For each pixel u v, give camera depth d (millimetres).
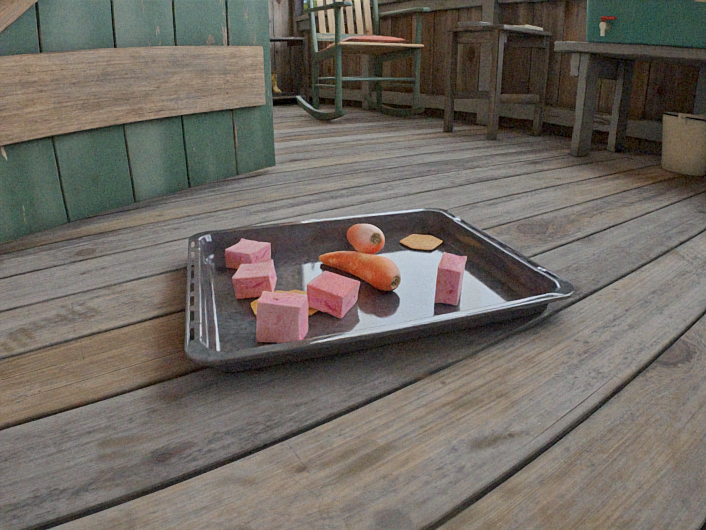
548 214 971
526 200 1073
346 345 483
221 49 1083
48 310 576
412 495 324
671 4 1182
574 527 288
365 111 3267
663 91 1709
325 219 806
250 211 989
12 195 774
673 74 1654
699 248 785
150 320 559
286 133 2172
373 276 619
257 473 343
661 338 509
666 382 431
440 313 577
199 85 1058
